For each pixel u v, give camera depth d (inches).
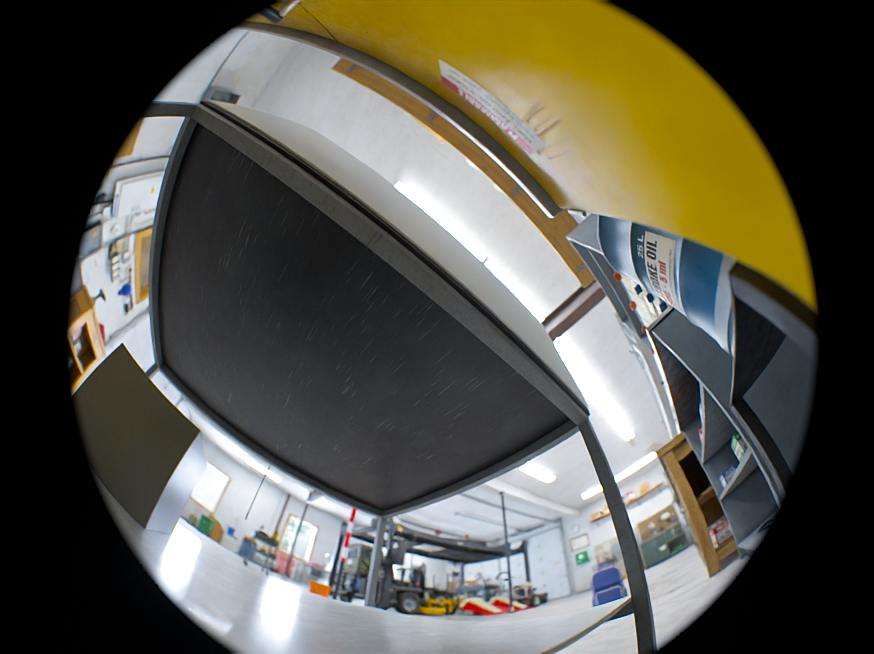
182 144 10.82
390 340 24.41
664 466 42.26
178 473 8.38
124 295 49.28
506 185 62.70
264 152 13.44
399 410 29.55
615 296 64.35
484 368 25.78
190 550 7.53
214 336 25.17
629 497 205.16
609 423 159.83
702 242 5.08
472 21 3.62
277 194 16.84
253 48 27.92
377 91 47.26
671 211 5.74
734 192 2.35
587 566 187.11
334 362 26.16
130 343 64.95
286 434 34.77
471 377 26.45
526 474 195.10
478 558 207.09
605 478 20.77
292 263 20.37
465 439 32.11
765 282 3.34
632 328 63.80
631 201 7.87
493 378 26.44
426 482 39.23
